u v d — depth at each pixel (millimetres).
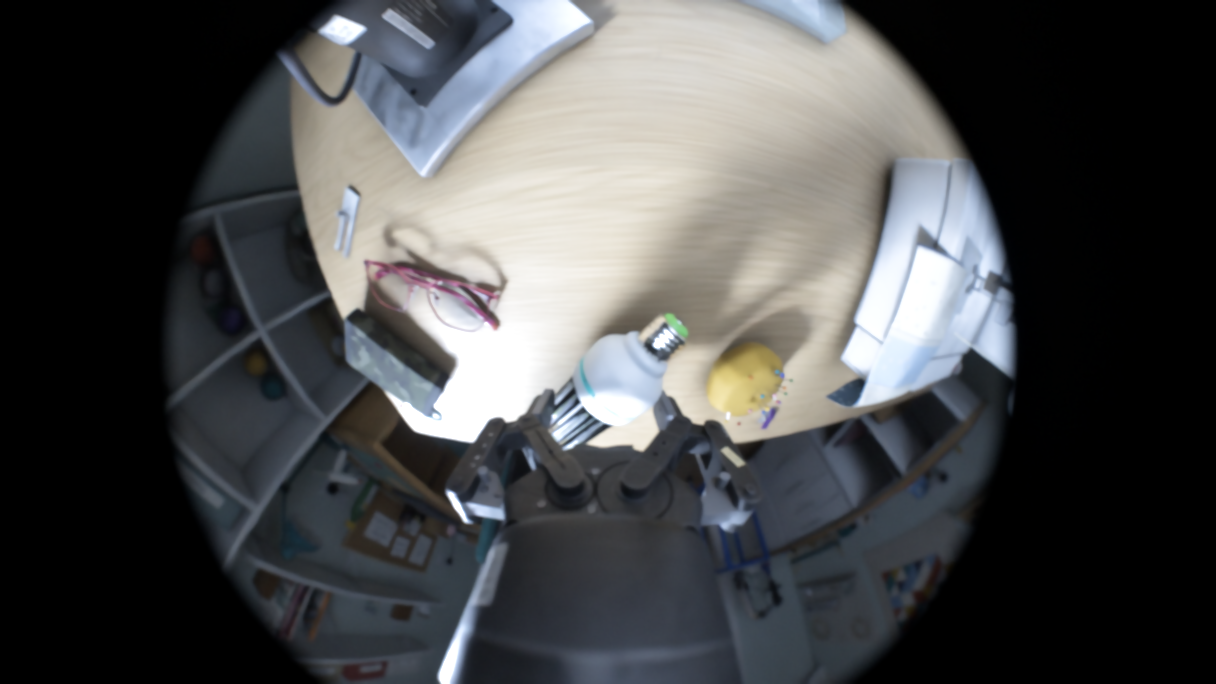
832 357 164
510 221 127
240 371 210
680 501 69
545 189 116
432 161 94
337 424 464
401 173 103
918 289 54
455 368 203
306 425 363
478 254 140
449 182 111
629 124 91
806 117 62
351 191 102
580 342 176
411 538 844
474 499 76
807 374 179
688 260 134
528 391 212
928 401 357
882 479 508
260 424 260
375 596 368
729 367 149
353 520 480
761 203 105
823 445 836
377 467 506
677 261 135
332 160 84
